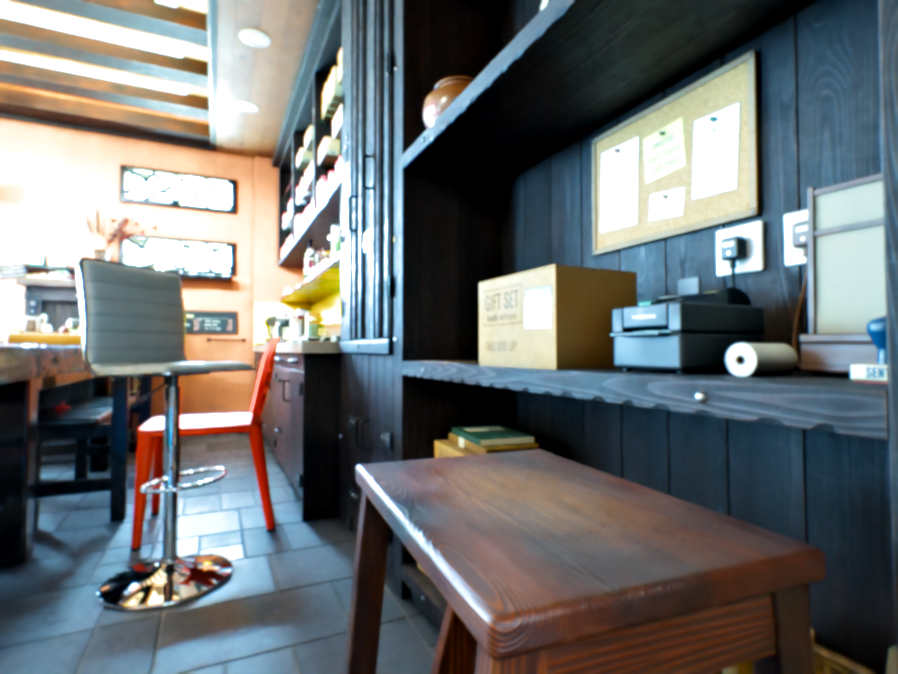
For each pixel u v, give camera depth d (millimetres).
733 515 890
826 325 631
